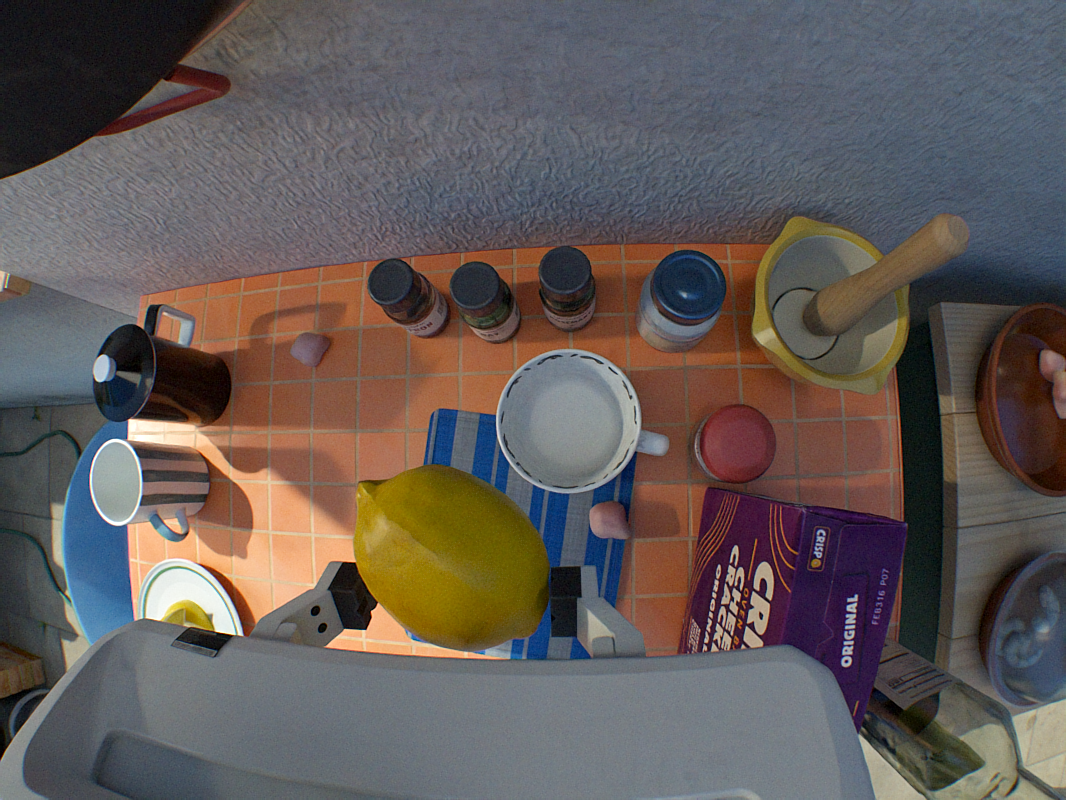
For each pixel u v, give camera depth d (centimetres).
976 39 16.4
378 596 13.8
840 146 28.0
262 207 35.2
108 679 9.5
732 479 37.1
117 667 9.9
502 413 37.5
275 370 47.4
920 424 50.0
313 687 10.3
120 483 41.2
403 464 45.3
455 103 25.6
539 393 43.4
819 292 37.5
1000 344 37.5
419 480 14.5
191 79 17.1
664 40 20.7
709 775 8.1
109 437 121.0
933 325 44.9
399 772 8.4
